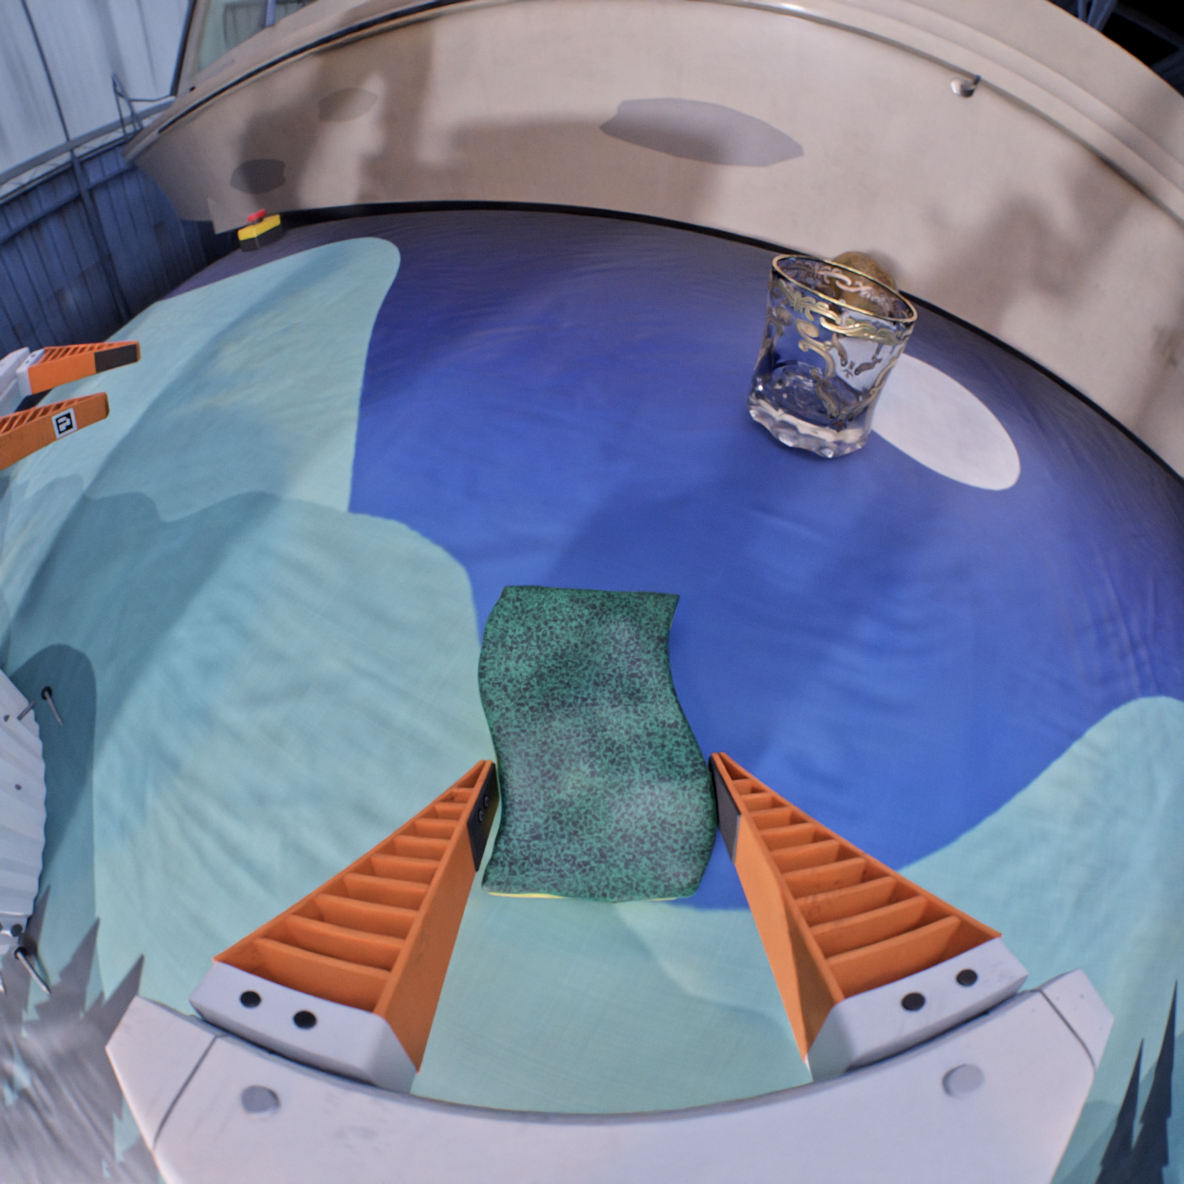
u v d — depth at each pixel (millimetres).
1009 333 715
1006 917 127
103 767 151
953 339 436
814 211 747
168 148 906
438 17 496
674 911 146
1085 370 641
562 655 173
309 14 545
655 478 261
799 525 245
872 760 176
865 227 721
